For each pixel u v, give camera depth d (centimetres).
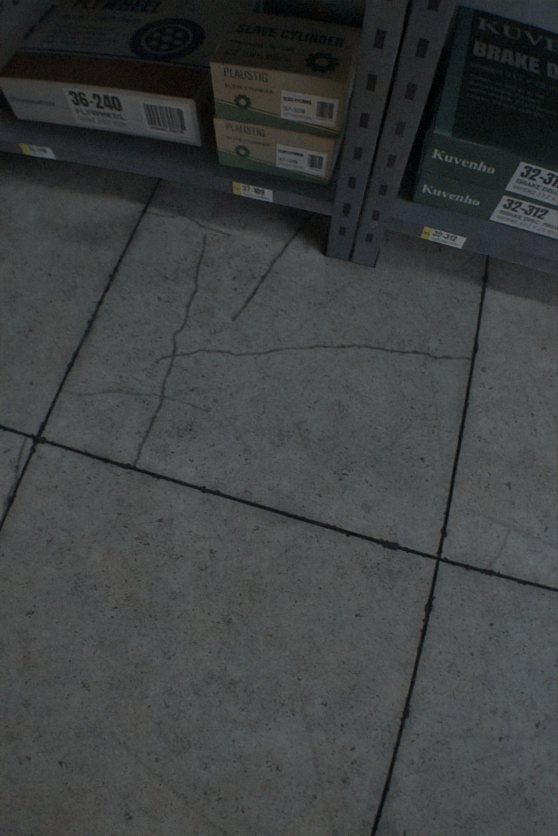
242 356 72.7
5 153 87.2
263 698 57.7
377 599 61.5
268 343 73.4
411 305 75.5
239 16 56.7
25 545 63.7
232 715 57.0
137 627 60.4
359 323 74.5
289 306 75.5
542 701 56.9
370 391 70.8
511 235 65.6
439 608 61.0
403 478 66.6
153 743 55.8
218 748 55.7
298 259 78.4
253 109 58.8
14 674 58.2
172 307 75.5
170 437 68.6
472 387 71.0
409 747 55.6
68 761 54.9
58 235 80.3
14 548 63.5
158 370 72.0
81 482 66.5
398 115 50.8
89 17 70.5
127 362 72.5
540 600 61.1
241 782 54.4
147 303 75.8
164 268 77.9
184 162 70.0
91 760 55.0
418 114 49.9
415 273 77.5
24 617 60.6
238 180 68.7
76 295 76.3
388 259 78.3
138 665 58.9
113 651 59.4
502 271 77.7
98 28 69.3
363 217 67.7
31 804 52.9
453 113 57.0
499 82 59.2
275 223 80.7
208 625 60.5
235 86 56.1
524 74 60.0
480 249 67.0
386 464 67.2
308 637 60.0
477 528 64.3
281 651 59.5
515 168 56.4
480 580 62.1
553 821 51.6
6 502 65.6
